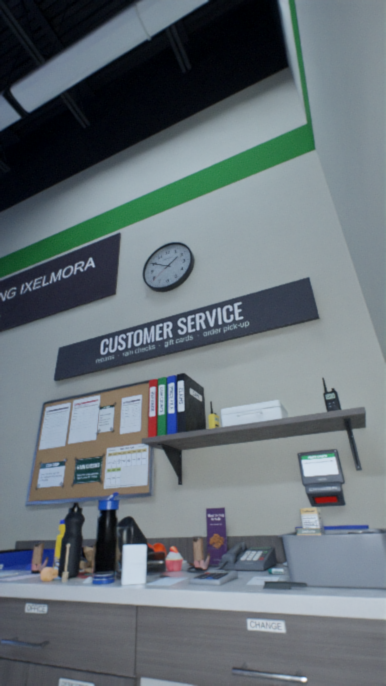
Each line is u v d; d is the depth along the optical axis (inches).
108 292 101.53
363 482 56.27
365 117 35.99
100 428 81.42
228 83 122.35
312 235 80.47
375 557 34.06
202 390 73.20
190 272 91.62
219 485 65.83
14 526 82.17
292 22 74.99
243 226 90.89
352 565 34.58
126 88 156.36
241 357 75.15
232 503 63.49
